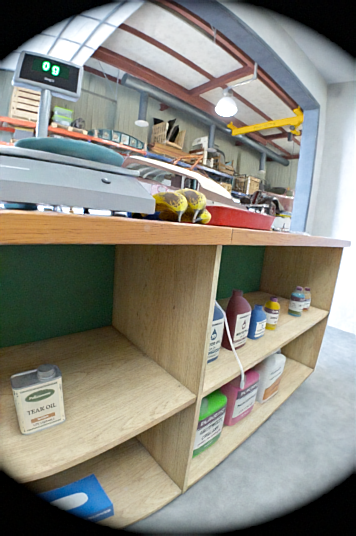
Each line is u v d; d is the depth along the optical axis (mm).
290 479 814
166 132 9990
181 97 8418
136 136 9854
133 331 837
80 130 7237
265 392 1117
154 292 725
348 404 1264
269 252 1662
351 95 2126
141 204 437
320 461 891
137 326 814
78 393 567
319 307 1423
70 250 799
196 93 8518
